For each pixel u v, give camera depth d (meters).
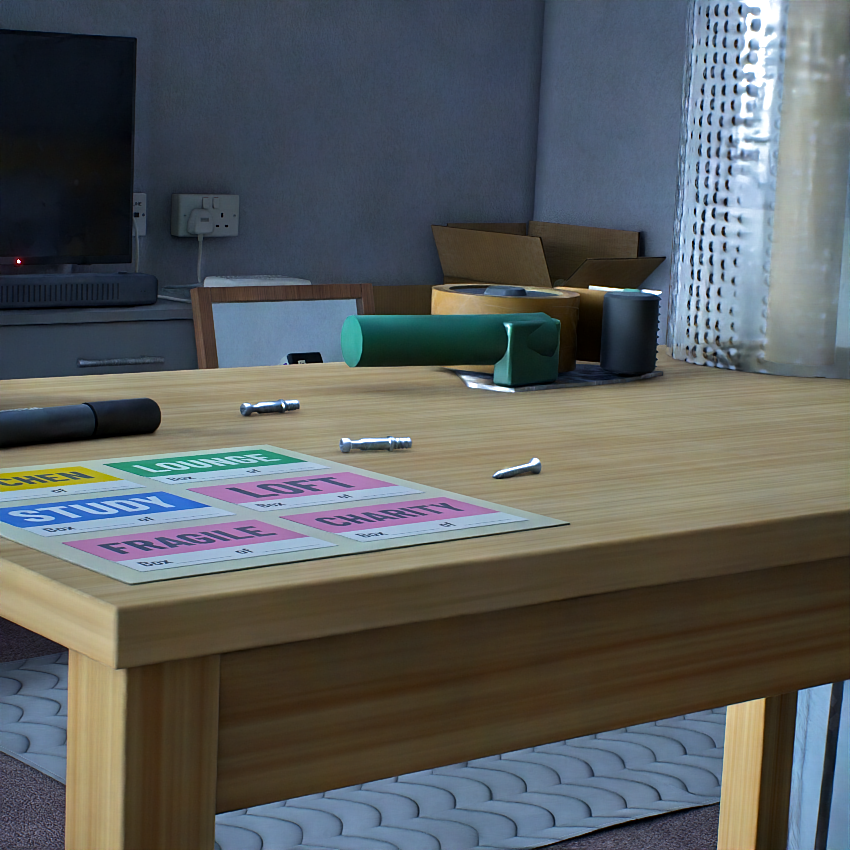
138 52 4.113
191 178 4.234
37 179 3.793
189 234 4.211
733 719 1.636
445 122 4.630
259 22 4.281
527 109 4.776
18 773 2.701
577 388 1.283
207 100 4.230
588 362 1.418
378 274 4.575
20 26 3.944
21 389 1.172
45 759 2.753
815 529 0.913
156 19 4.128
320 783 0.784
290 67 4.346
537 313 1.280
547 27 4.759
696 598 0.902
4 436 0.979
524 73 4.754
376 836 2.524
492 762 2.828
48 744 2.815
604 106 4.630
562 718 0.861
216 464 0.957
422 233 4.636
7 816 2.541
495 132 4.726
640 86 4.538
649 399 1.249
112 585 0.721
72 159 3.832
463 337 1.235
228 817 2.566
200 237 4.208
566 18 4.708
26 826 2.510
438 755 0.820
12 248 3.782
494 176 4.744
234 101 4.272
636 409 1.205
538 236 4.764
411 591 0.771
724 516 0.896
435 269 4.675
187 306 3.812
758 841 1.629
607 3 4.602
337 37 4.410
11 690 3.060
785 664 0.947
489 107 4.704
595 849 2.521
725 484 0.973
